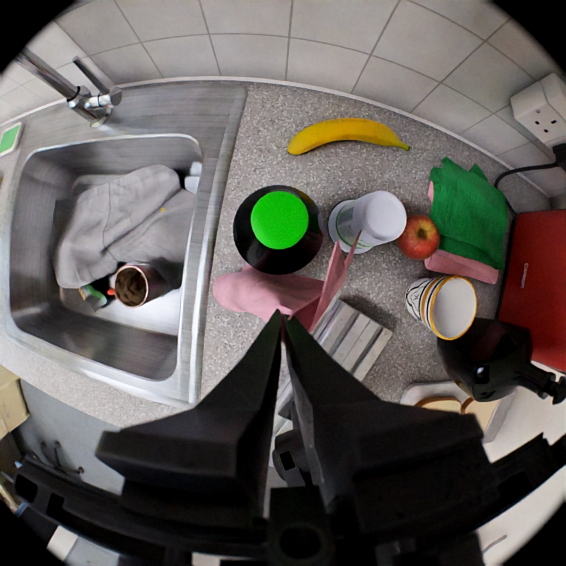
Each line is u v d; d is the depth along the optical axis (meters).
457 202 0.304
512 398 0.382
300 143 0.287
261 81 0.294
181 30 0.179
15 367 0.329
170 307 0.499
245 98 0.296
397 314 0.343
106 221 0.456
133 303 0.423
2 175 0.278
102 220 0.461
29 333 0.325
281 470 0.183
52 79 0.147
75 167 0.399
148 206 0.448
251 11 0.156
